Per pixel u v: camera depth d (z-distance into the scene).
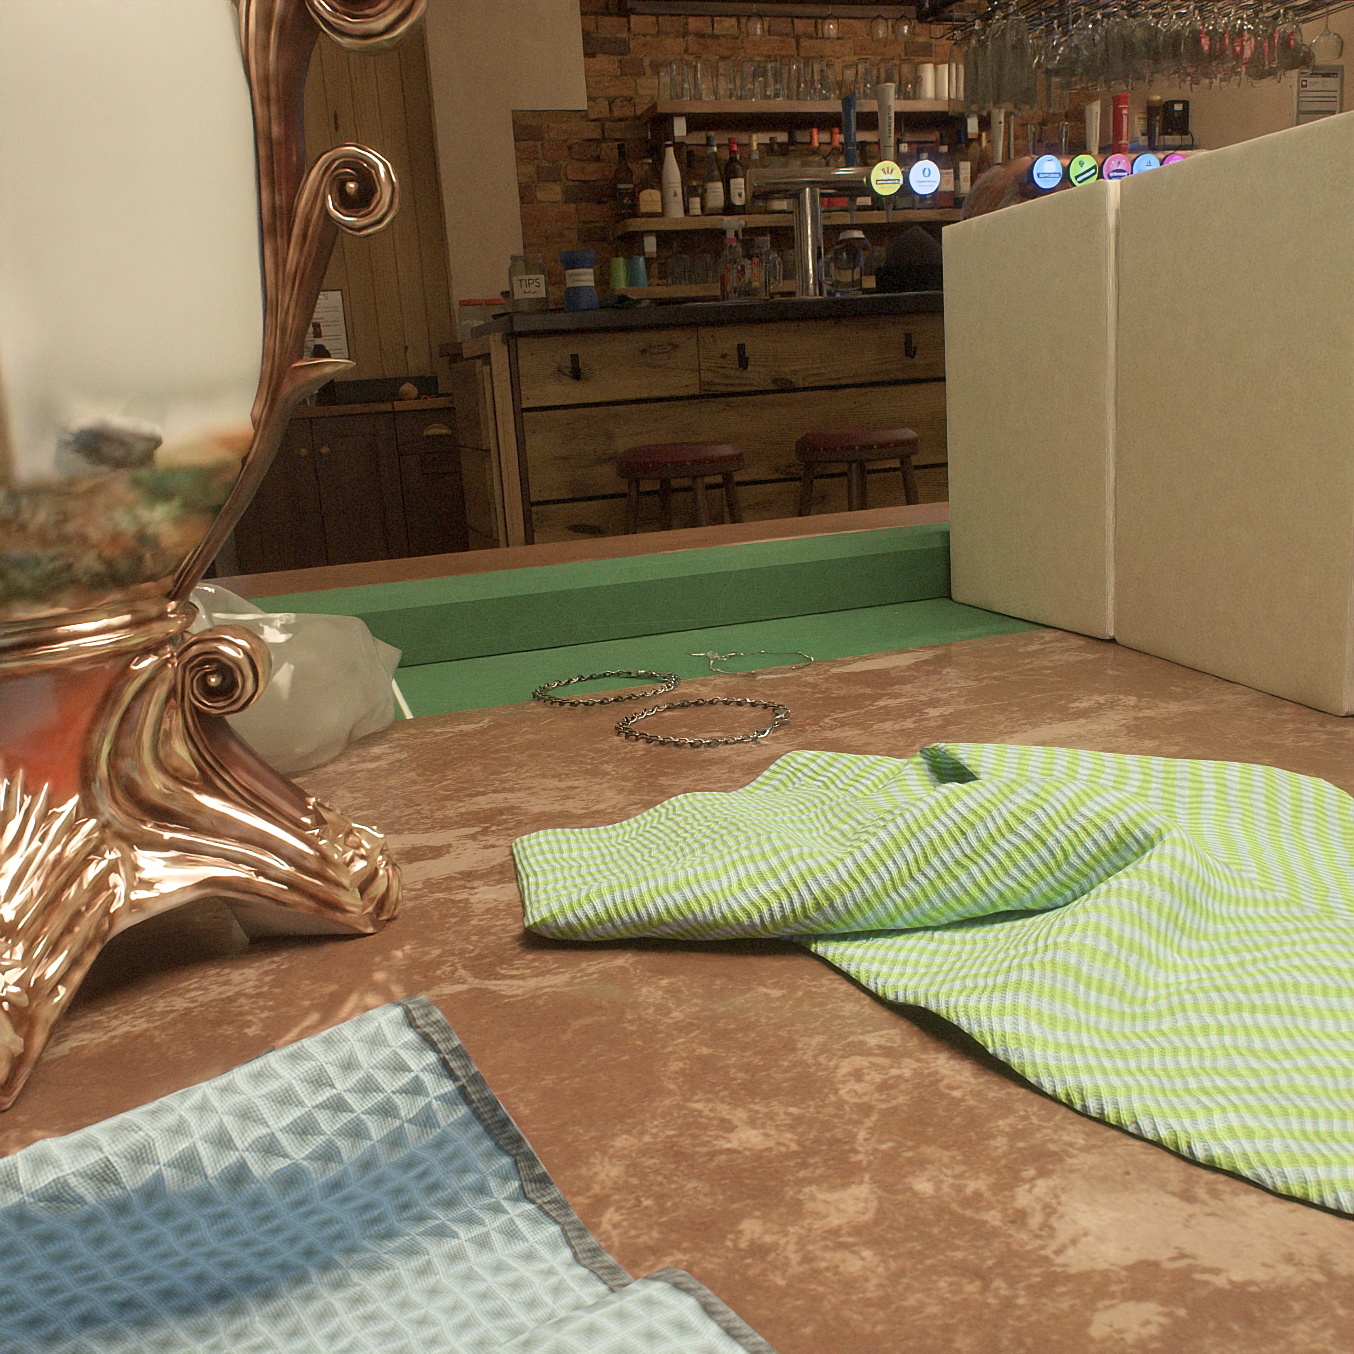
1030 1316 0.185
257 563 4.541
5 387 0.245
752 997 0.285
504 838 0.396
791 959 0.302
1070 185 3.819
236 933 0.338
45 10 0.237
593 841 0.378
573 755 0.480
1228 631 0.517
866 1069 0.253
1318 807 0.347
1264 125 5.181
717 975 0.296
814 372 3.454
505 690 0.598
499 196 4.832
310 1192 0.185
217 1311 0.191
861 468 3.295
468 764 0.477
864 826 0.323
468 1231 0.202
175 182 0.263
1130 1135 0.225
